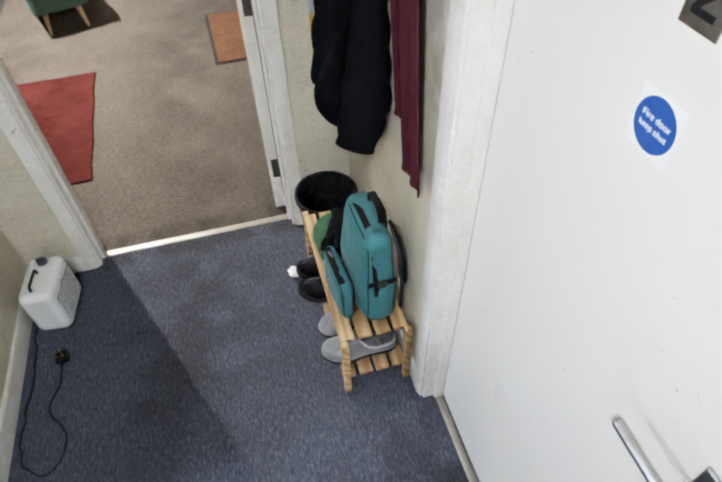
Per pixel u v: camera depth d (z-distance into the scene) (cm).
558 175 90.3
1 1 426.6
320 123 218.1
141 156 290.9
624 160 73.6
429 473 176.2
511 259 114.9
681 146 63.5
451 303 152.8
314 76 148.3
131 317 220.6
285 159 225.0
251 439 185.3
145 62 357.4
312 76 156.0
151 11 407.8
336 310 183.7
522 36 91.9
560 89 84.5
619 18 68.8
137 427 189.2
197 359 206.8
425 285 152.7
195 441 185.4
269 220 255.5
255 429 187.6
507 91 101.0
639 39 66.3
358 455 180.7
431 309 156.2
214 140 298.6
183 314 220.9
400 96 128.5
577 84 80.1
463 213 126.9
